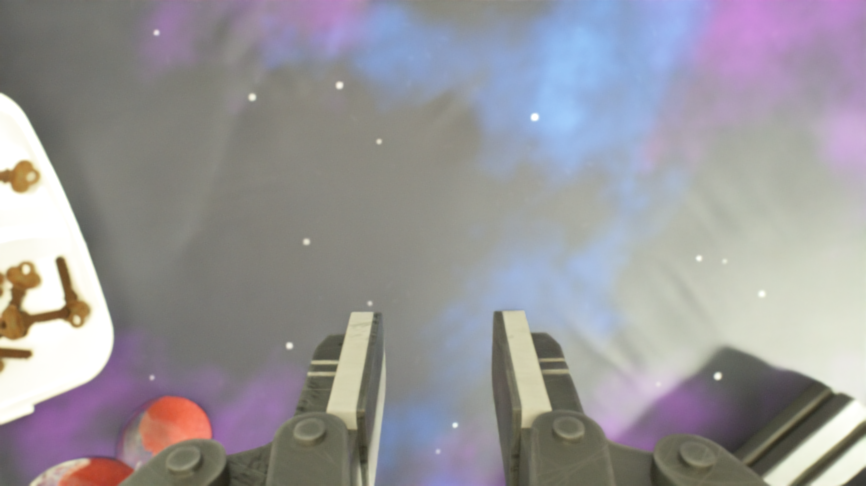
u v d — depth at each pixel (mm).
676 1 419
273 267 432
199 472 90
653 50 421
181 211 430
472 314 433
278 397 438
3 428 441
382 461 440
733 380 435
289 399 438
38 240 413
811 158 425
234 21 422
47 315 425
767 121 423
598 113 424
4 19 423
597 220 428
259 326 435
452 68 423
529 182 427
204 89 425
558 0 419
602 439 95
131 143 428
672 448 93
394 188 428
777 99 422
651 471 93
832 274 430
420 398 437
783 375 434
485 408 437
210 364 437
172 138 427
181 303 434
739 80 422
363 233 430
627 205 428
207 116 426
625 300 432
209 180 429
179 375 437
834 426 395
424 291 432
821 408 409
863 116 423
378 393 128
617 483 93
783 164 425
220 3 421
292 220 430
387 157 427
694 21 420
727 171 426
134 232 431
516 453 107
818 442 396
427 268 431
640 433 437
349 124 426
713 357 434
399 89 424
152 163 428
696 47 421
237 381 437
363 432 105
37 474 443
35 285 427
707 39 420
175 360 437
